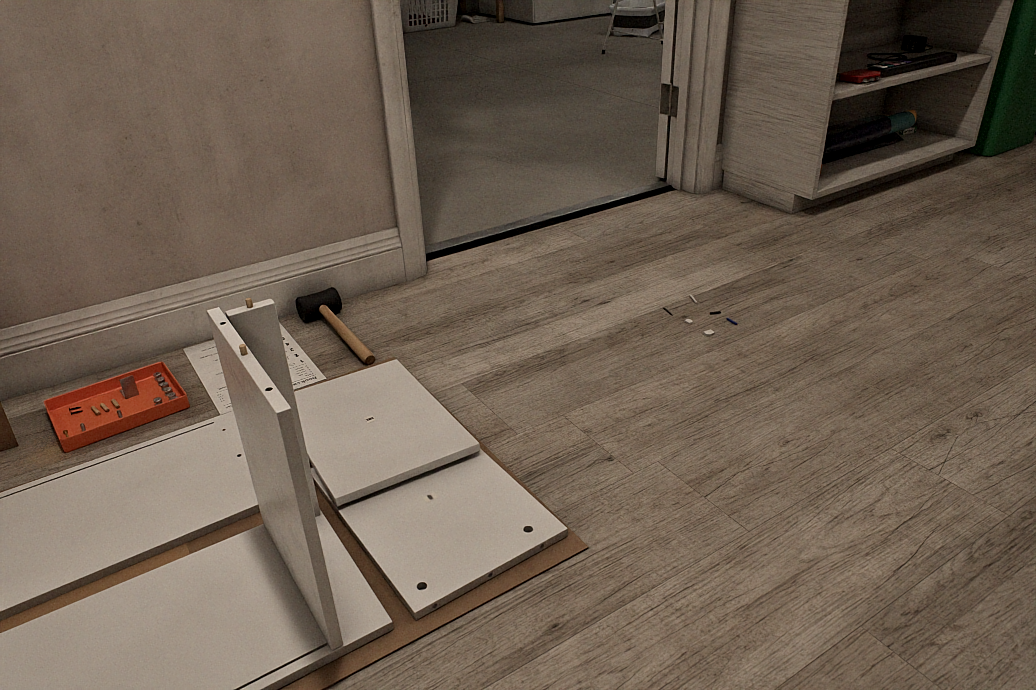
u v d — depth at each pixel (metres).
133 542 1.162
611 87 3.656
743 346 1.628
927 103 2.610
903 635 1.005
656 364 1.578
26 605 1.076
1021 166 2.535
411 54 4.510
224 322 0.972
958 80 2.503
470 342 1.676
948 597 1.055
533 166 2.688
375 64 1.689
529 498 1.219
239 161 1.614
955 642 0.994
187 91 1.506
